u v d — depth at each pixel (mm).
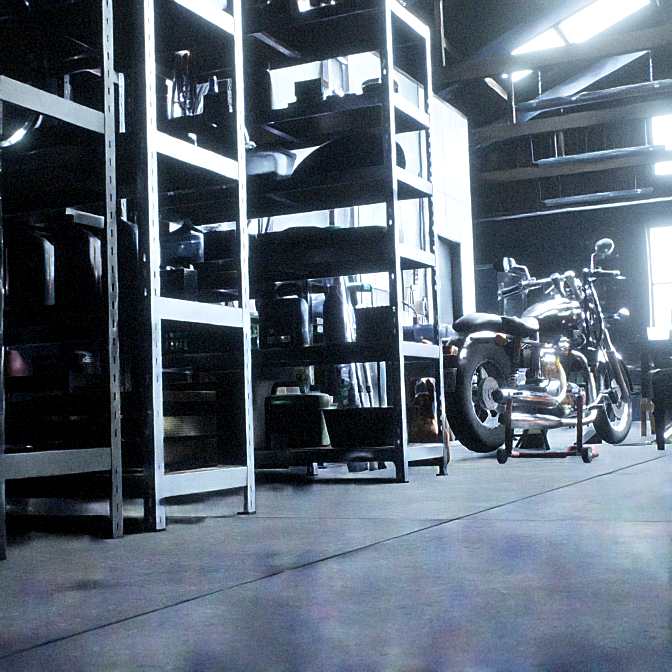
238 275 2941
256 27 4285
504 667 1065
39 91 2243
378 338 4184
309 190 4408
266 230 7522
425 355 4186
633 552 1862
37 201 3257
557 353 6384
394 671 1064
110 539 2363
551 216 17681
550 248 17662
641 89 10475
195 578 1736
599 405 6354
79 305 2610
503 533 2216
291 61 4719
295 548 2086
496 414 5982
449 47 13666
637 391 14966
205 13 2818
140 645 1230
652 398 5910
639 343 8652
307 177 4152
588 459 4792
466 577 1648
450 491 3428
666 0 15134
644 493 3090
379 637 1228
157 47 3093
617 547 1935
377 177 4023
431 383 5147
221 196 4317
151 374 2507
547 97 16205
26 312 2681
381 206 9741
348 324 4741
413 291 10265
